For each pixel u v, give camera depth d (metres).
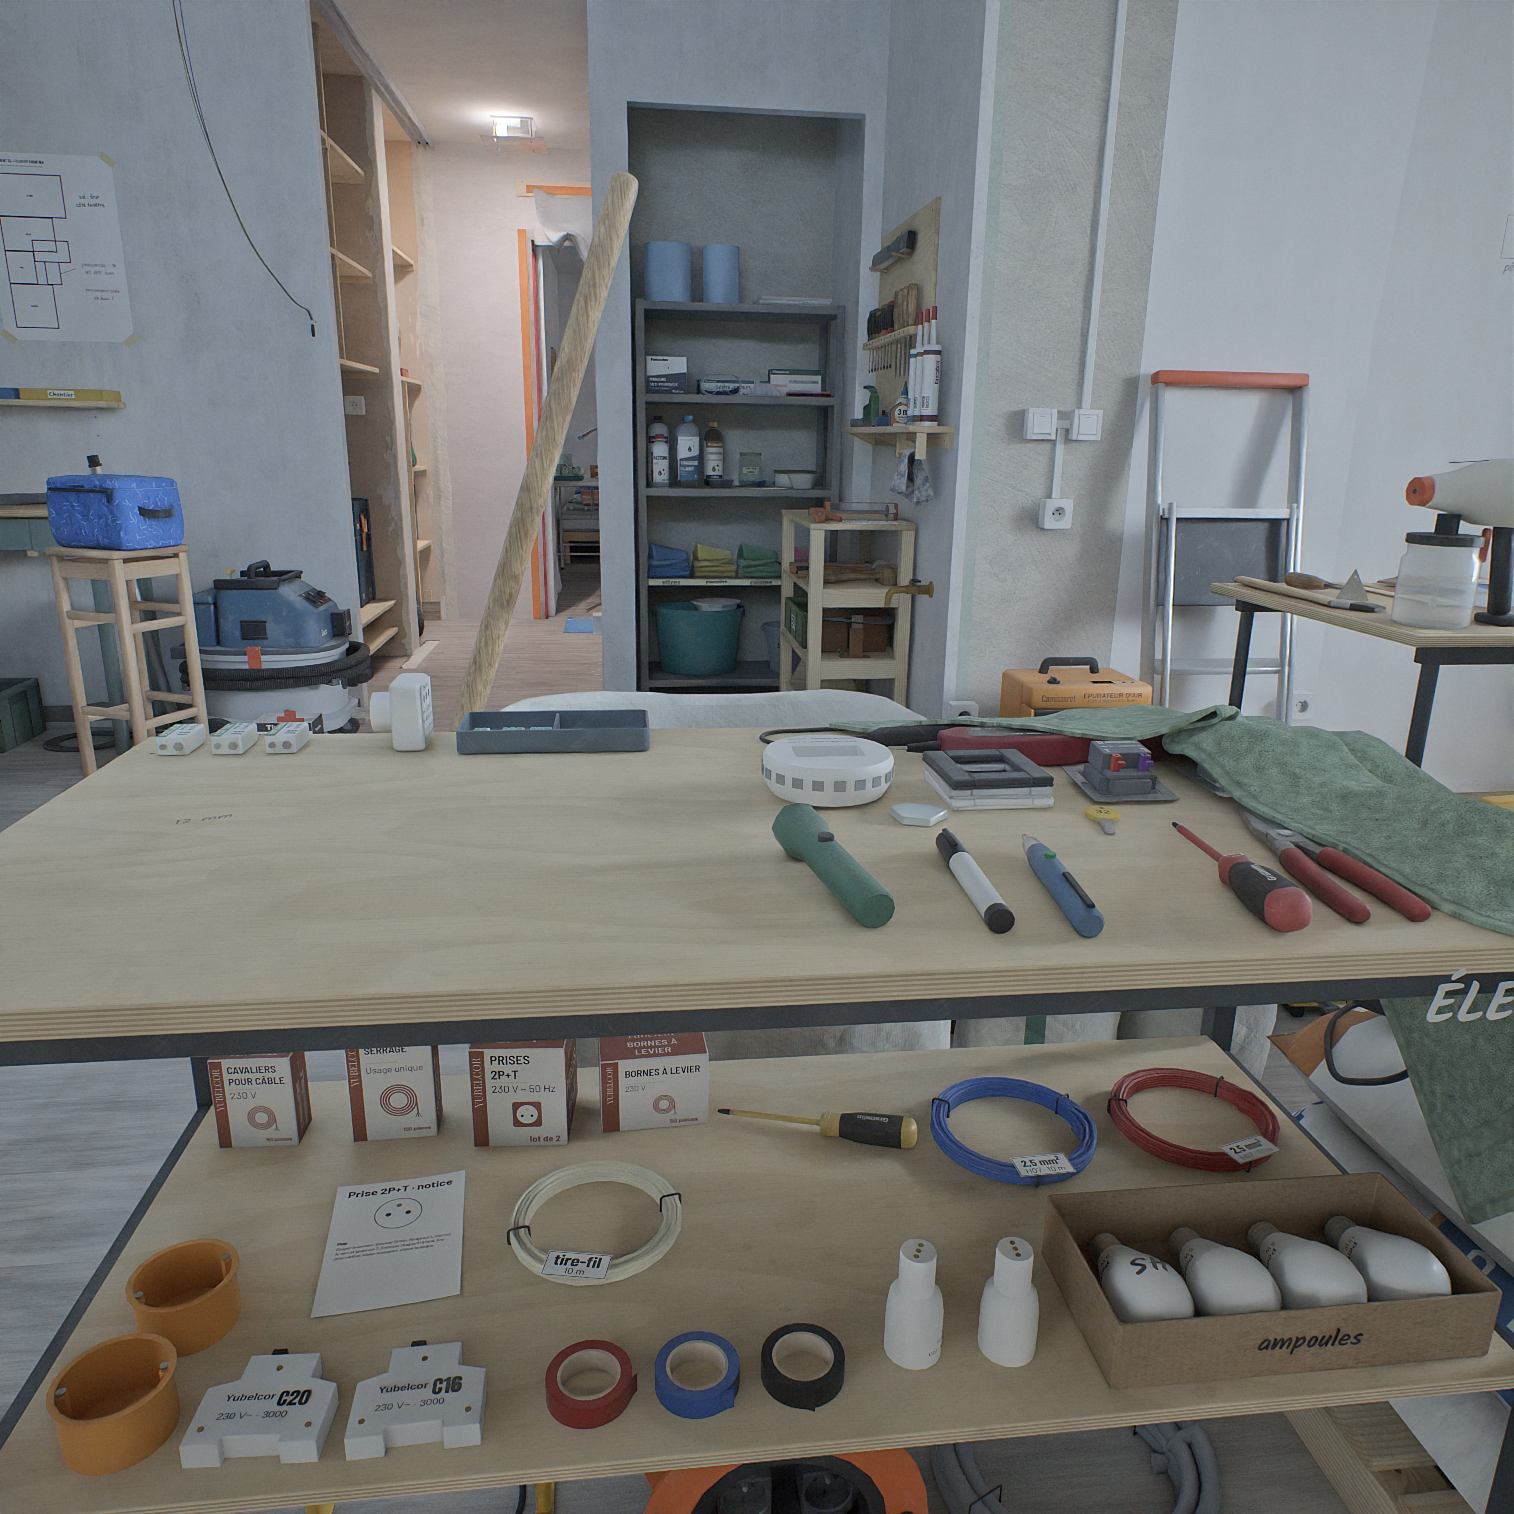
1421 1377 0.773
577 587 7.861
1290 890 0.643
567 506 9.217
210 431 3.796
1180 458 3.117
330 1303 0.820
